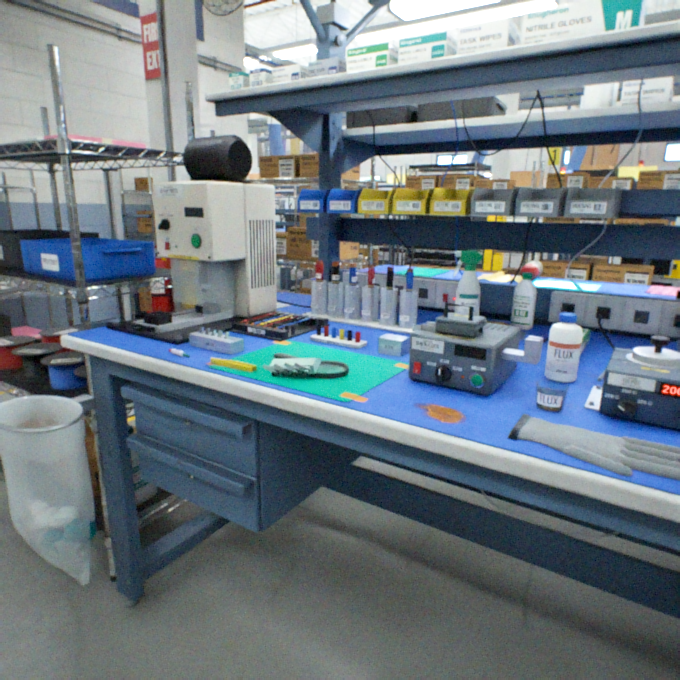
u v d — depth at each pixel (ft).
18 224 13.817
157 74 8.494
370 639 4.770
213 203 4.324
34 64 13.569
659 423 2.633
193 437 3.878
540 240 5.199
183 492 4.101
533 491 2.445
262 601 5.209
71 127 14.617
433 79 4.007
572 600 5.287
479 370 3.026
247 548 6.011
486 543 5.218
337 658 4.564
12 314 14.030
